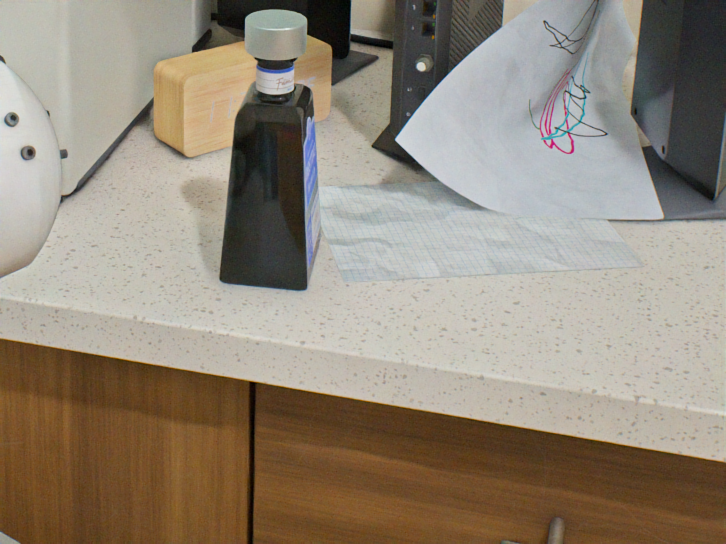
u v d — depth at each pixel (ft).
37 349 3.409
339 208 3.668
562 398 2.941
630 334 3.114
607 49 4.283
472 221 3.599
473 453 3.147
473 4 3.922
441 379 3.010
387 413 3.180
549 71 3.877
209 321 3.171
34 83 3.603
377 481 3.243
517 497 3.149
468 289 3.294
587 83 4.192
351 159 3.945
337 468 3.263
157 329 3.180
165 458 3.397
